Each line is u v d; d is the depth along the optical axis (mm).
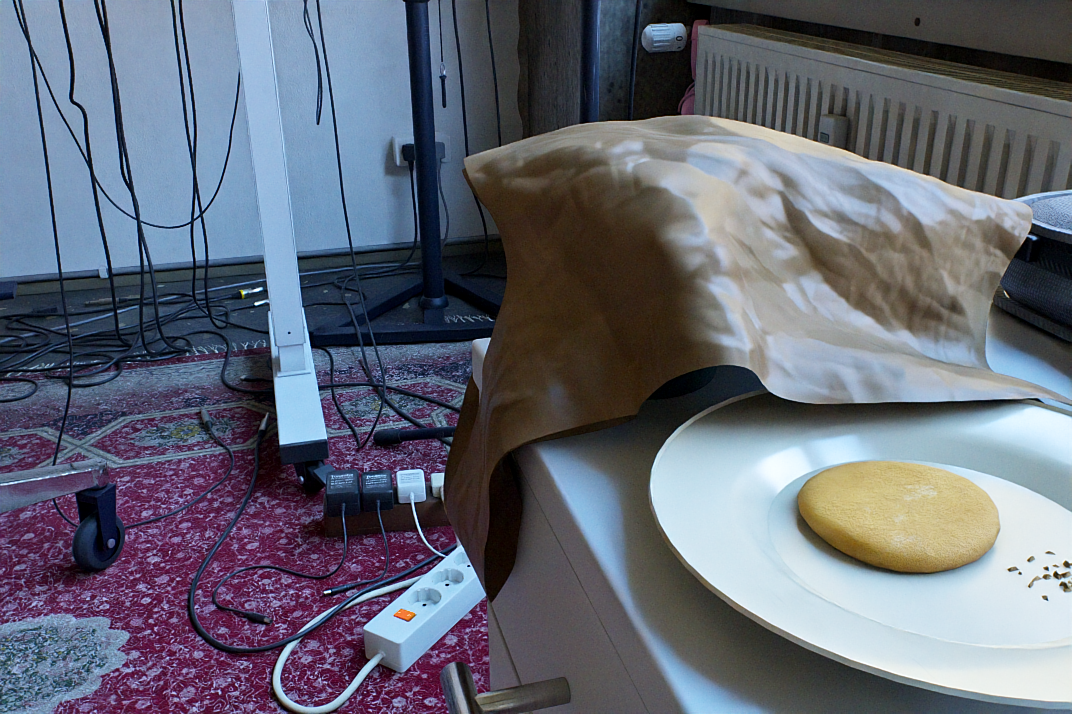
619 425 389
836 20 1563
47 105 2237
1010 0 1210
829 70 1458
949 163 1239
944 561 287
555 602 377
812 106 1512
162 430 1714
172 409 1787
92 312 2246
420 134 2013
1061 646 250
